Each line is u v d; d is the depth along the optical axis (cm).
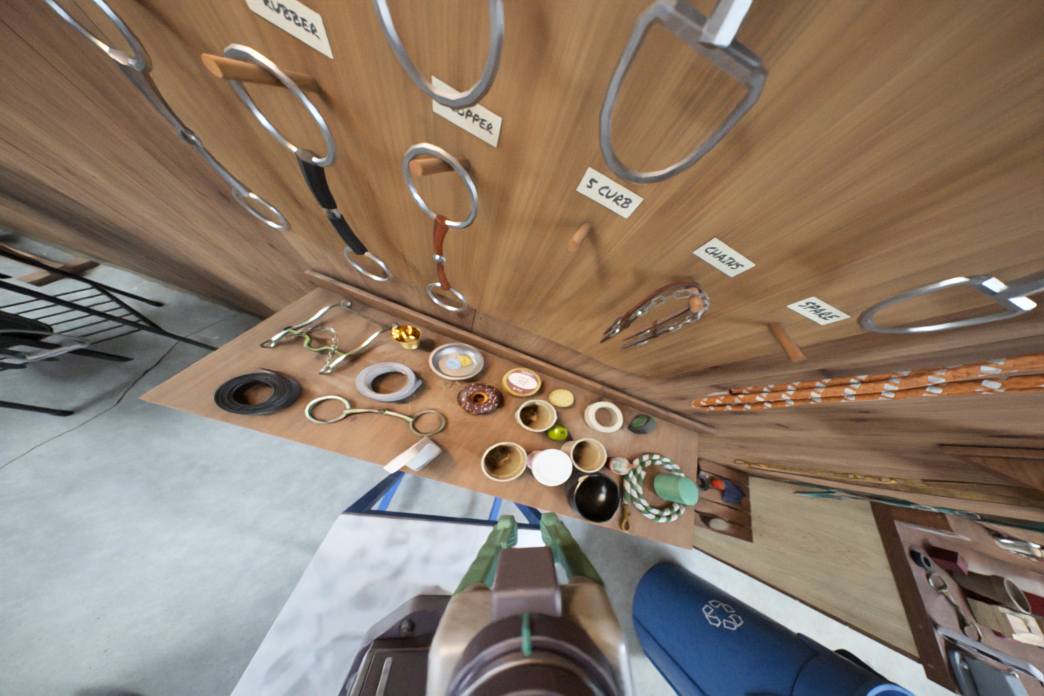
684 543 57.8
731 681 80.4
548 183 19.9
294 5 14.7
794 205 16.5
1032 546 73.8
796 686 71.8
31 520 76.6
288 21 15.4
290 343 48.5
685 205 18.4
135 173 38.8
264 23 15.9
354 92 18.0
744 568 111.1
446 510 113.5
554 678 7.7
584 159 17.6
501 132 17.6
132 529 82.2
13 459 80.4
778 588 99.1
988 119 11.3
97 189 47.8
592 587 12.1
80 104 28.9
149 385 98.6
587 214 21.4
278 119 21.7
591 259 25.8
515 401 59.2
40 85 28.0
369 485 108.1
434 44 14.5
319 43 16.0
